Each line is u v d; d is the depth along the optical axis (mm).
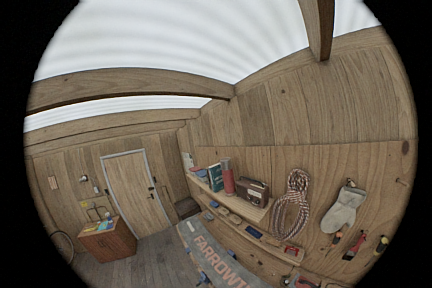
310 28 125
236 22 189
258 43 286
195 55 331
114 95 239
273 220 383
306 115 313
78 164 661
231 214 803
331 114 231
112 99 396
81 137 546
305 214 274
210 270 358
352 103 156
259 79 508
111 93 220
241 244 653
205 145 1034
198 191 1568
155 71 332
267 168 491
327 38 100
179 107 971
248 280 254
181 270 690
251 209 433
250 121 551
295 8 98
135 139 1469
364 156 132
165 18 133
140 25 120
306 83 279
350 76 134
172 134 1969
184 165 1952
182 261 856
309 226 288
